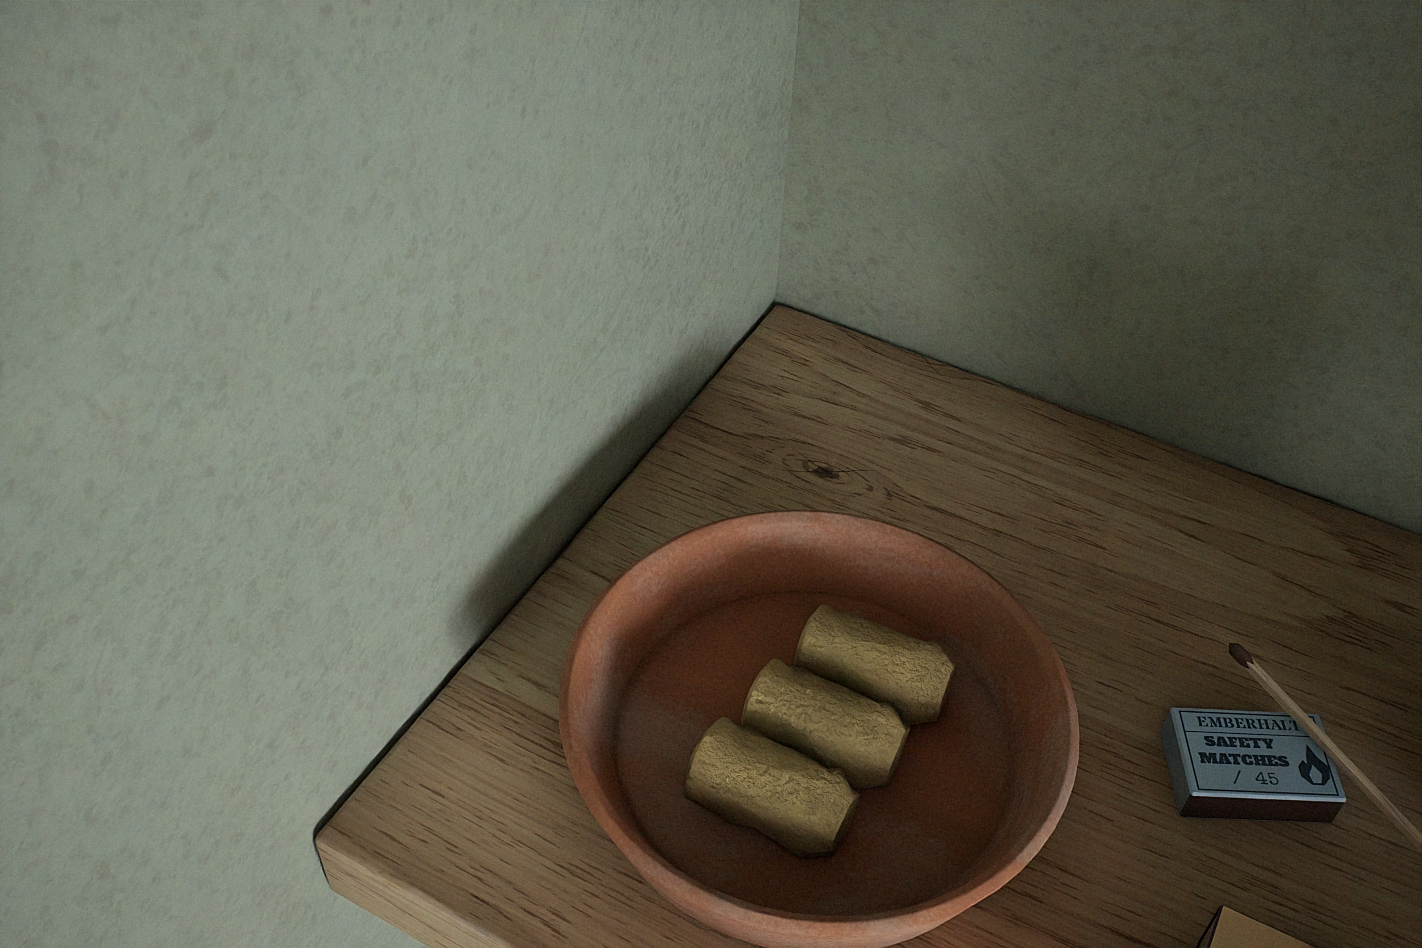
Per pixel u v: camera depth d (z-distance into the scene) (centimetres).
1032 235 57.3
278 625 39.3
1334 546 55.8
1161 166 52.6
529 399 47.9
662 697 48.1
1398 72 46.2
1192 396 58.3
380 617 44.3
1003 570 54.4
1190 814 46.4
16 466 28.5
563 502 53.5
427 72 36.0
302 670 41.3
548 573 53.5
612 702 47.4
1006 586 53.8
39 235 26.9
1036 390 62.1
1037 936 43.4
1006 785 46.0
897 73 55.7
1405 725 49.6
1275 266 52.8
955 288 60.9
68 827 34.2
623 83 45.5
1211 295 54.9
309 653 41.3
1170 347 57.3
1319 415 55.8
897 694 46.1
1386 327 52.0
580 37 42.0
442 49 36.2
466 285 41.5
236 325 33.0
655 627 49.5
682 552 49.6
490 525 48.8
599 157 45.9
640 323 53.7
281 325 34.5
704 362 61.3
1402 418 54.0
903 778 46.1
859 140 58.6
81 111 26.6
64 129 26.5
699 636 50.1
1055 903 44.2
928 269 61.0
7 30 24.5
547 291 46.1
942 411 60.9
